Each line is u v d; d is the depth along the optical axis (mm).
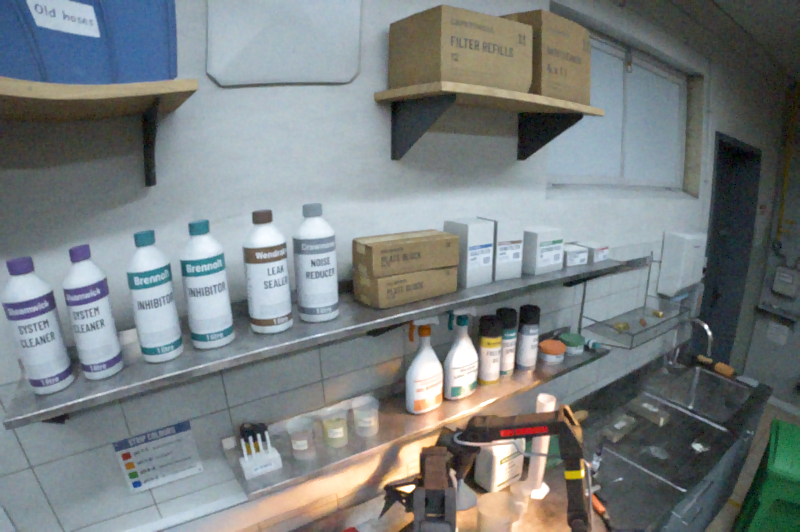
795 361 3458
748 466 2960
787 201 3191
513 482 1624
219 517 1087
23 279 586
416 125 1025
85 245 652
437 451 1162
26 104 490
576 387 1976
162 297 744
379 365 1301
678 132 2140
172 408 969
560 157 1652
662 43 1662
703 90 2002
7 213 639
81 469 852
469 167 1274
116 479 915
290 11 798
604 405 2116
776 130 2966
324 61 904
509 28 905
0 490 748
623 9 1446
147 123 741
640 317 1975
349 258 1145
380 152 1097
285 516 1261
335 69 929
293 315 1002
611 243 1819
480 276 1207
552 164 1637
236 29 758
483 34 875
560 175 1662
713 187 2316
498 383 1414
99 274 668
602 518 1448
